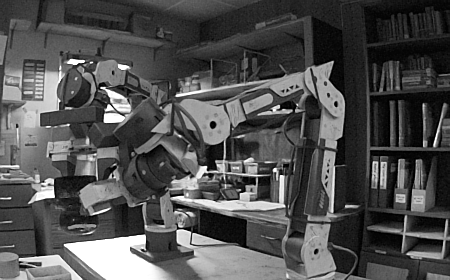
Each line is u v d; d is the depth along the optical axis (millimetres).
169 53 3553
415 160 1896
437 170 1917
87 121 609
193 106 510
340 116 642
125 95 896
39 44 2704
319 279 605
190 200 2427
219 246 1134
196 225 2408
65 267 892
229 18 3428
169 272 877
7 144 2528
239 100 548
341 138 2439
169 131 523
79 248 1027
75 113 612
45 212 2079
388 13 2052
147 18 3143
